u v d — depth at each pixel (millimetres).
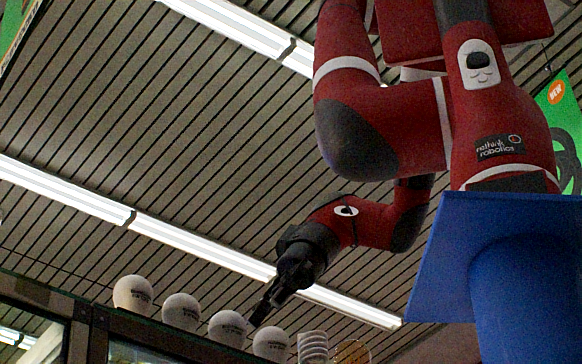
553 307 1096
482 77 1353
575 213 1141
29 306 1290
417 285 1231
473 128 1298
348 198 1932
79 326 1314
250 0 5957
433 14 1554
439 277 1221
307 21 6067
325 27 1677
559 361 1051
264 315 1794
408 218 1857
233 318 1557
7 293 1273
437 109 1433
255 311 1788
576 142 5509
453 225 1148
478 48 1401
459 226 1150
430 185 1861
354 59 1582
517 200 1121
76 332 1305
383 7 1591
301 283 1736
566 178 5504
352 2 1729
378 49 6251
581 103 6653
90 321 1329
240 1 5935
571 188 5444
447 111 1445
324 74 1574
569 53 6320
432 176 1859
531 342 1072
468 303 1264
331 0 1733
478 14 1461
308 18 6050
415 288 1237
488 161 1242
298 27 6099
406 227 1863
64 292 1333
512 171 1224
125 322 1364
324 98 1527
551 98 5792
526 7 1525
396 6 1584
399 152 1445
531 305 1100
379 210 1894
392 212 1870
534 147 1260
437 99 1439
